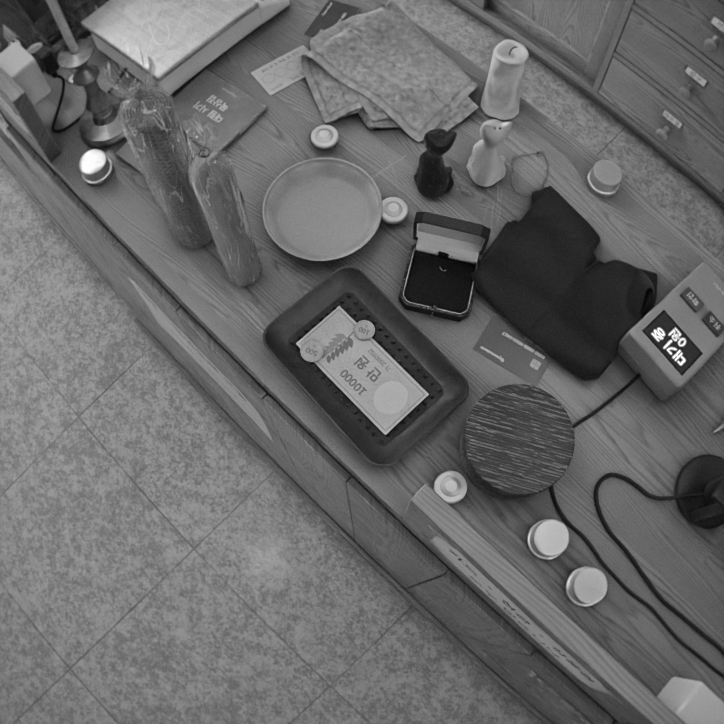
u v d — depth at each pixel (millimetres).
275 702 1591
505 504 821
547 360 871
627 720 707
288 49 1018
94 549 1697
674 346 813
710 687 749
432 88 959
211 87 986
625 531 809
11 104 841
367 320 882
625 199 940
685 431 844
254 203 937
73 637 1629
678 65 1668
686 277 862
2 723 1552
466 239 879
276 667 1617
